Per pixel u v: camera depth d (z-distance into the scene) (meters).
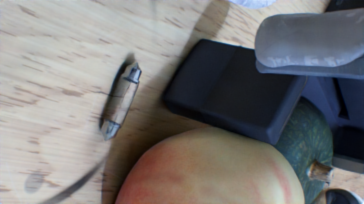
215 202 0.187
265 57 0.115
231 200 0.188
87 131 0.202
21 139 0.178
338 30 0.098
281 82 0.208
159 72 0.227
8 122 0.172
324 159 0.282
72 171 0.202
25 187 0.186
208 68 0.228
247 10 0.268
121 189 0.215
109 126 0.202
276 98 0.205
